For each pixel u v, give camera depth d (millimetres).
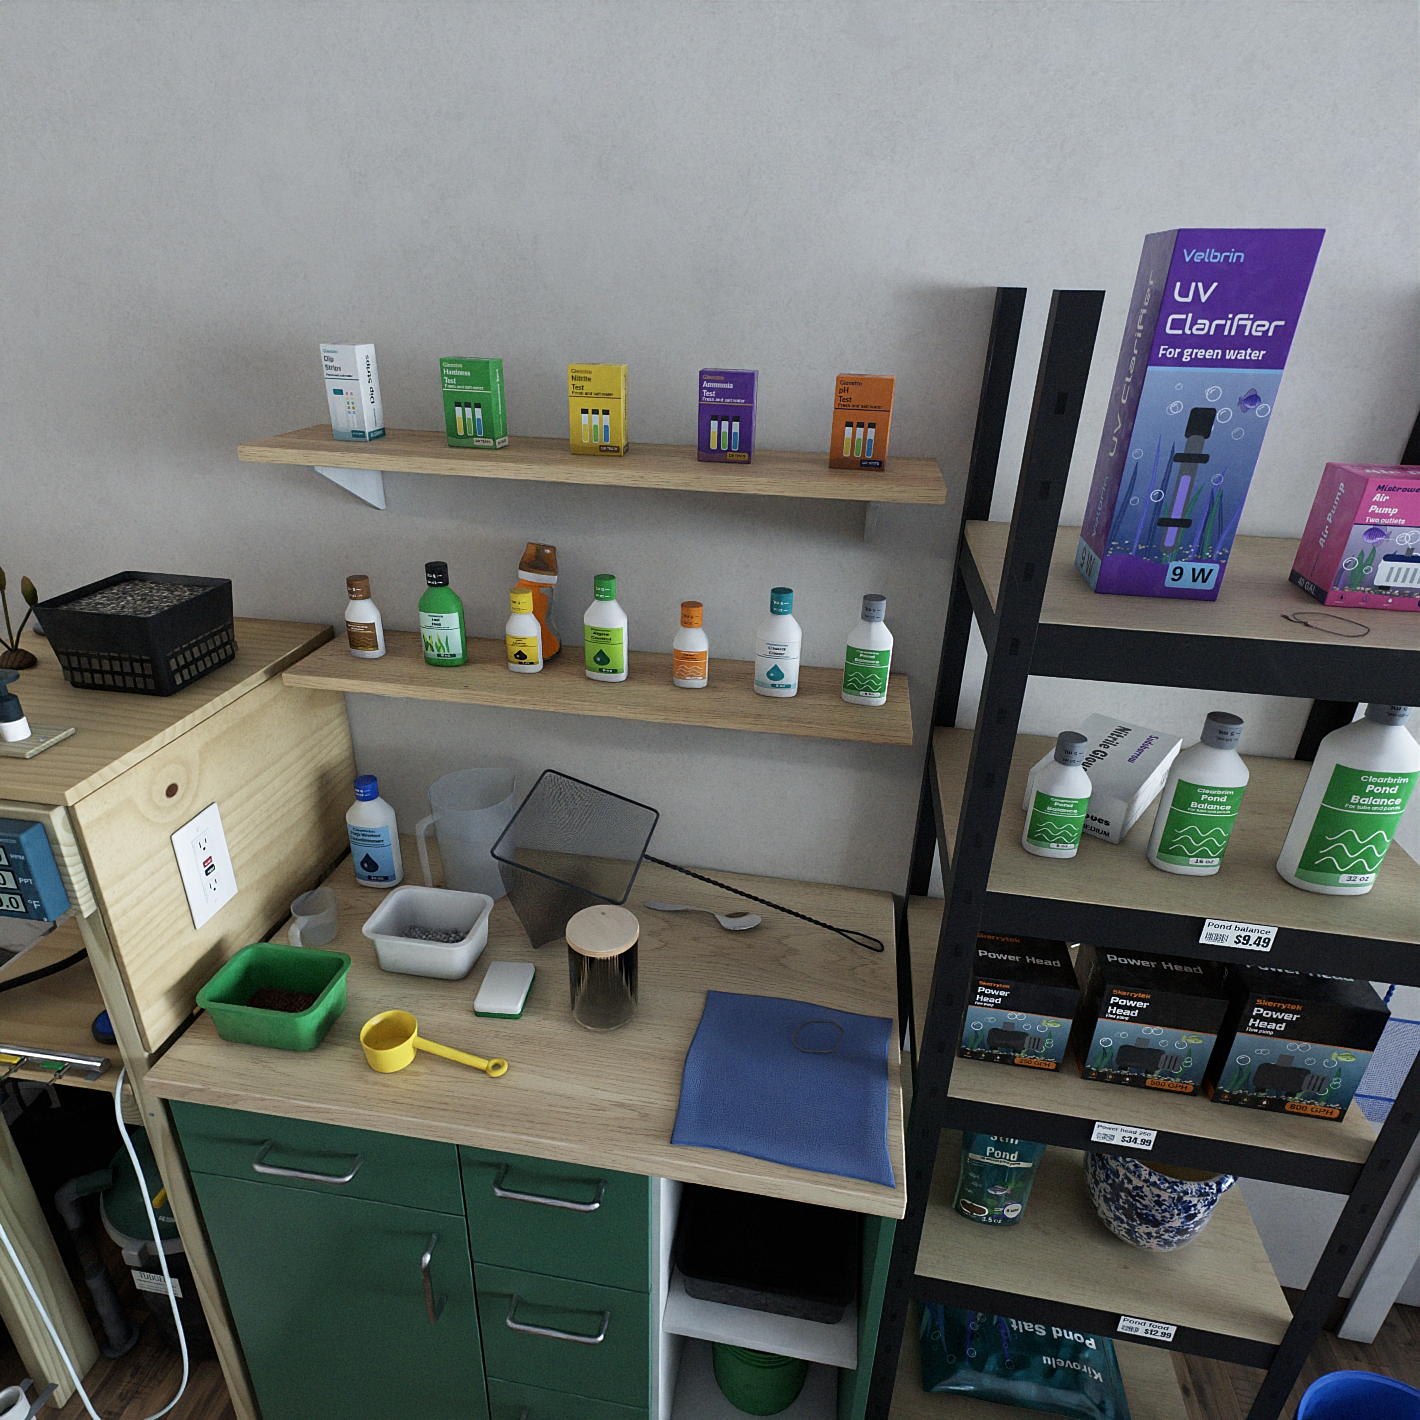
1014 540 846
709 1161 1056
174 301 1311
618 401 1150
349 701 1554
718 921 1447
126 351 1355
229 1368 1474
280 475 1398
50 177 1268
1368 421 1130
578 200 1169
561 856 1532
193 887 1211
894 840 1492
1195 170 1052
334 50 1145
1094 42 1019
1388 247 1054
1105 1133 1128
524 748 1536
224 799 1263
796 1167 1051
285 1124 1181
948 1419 1540
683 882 1538
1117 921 1002
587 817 1531
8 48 1209
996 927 1032
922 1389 1579
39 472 1465
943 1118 1168
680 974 1335
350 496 1393
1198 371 859
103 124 1228
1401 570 913
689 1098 1131
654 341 1225
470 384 1170
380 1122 1110
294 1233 1279
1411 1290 1818
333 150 1193
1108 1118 1128
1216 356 851
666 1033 1231
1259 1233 1720
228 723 1255
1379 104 1004
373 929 1312
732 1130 1092
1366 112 1008
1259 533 1203
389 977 1316
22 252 1319
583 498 1333
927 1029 1120
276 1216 1269
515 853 1603
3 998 1348
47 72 1213
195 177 1236
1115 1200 1300
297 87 1169
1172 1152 1128
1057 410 793
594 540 1358
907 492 1056
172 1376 1665
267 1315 1377
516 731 1524
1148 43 1012
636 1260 1181
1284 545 1158
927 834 1472
